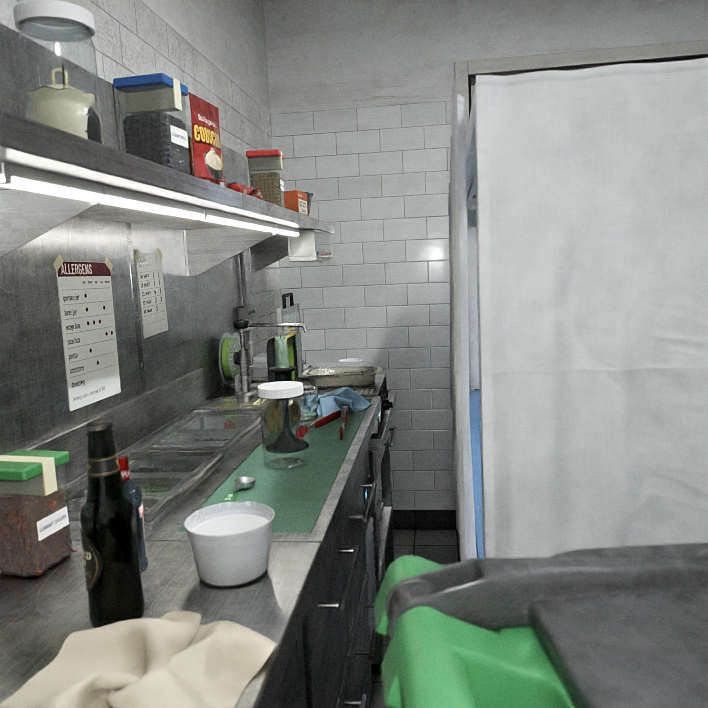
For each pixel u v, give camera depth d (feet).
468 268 7.879
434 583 1.562
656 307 2.625
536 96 2.541
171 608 2.542
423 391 10.192
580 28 9.199
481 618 1.468
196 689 1.970
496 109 2.570
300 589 2.644
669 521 2.734
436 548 9.801
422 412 10.241
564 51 9.265
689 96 2.495
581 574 1.476
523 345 2.707
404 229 9.880
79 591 2.716
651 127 2.527
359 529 5.255
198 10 6.941
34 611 2.572
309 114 9.813
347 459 4.366
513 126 2.588
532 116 2.556
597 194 2.571
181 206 3.802
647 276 2.609
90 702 1.914
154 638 2.139
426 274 9.934
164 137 3.402
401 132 9.688
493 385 2.703
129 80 3.380
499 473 2.772
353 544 4.879
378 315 10.111
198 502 3.687
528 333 2.689
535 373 2.700
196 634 2.327
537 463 2.752
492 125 2.571
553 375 2.685
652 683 1.171
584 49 9.230
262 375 7.991
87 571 2.380
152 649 2.107
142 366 5.309
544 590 1.466
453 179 2.742
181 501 3.706
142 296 5.355
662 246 2.588
